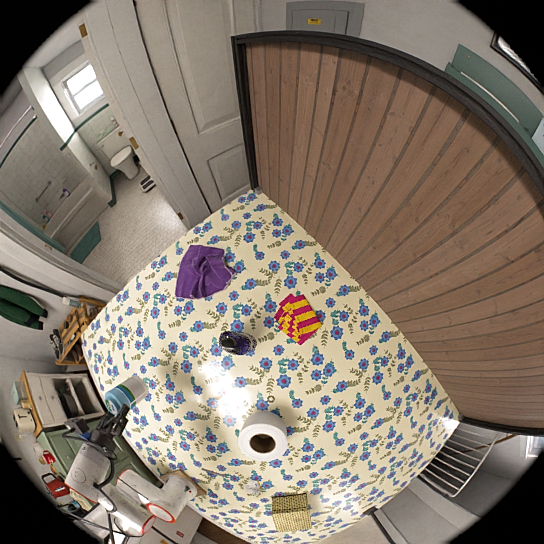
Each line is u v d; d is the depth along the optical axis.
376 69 0.152
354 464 0.404
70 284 0.750
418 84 0.123
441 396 0.472
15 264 0.294
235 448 0.452
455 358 0.373
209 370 0.566
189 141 0.833
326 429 0.481
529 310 0.105
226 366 0.573
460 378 0.369
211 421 0.493
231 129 0.946
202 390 0.537
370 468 0.383
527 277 0.106
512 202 0.101
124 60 0.221
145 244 1.598
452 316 0.337
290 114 0.381
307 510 0.252
